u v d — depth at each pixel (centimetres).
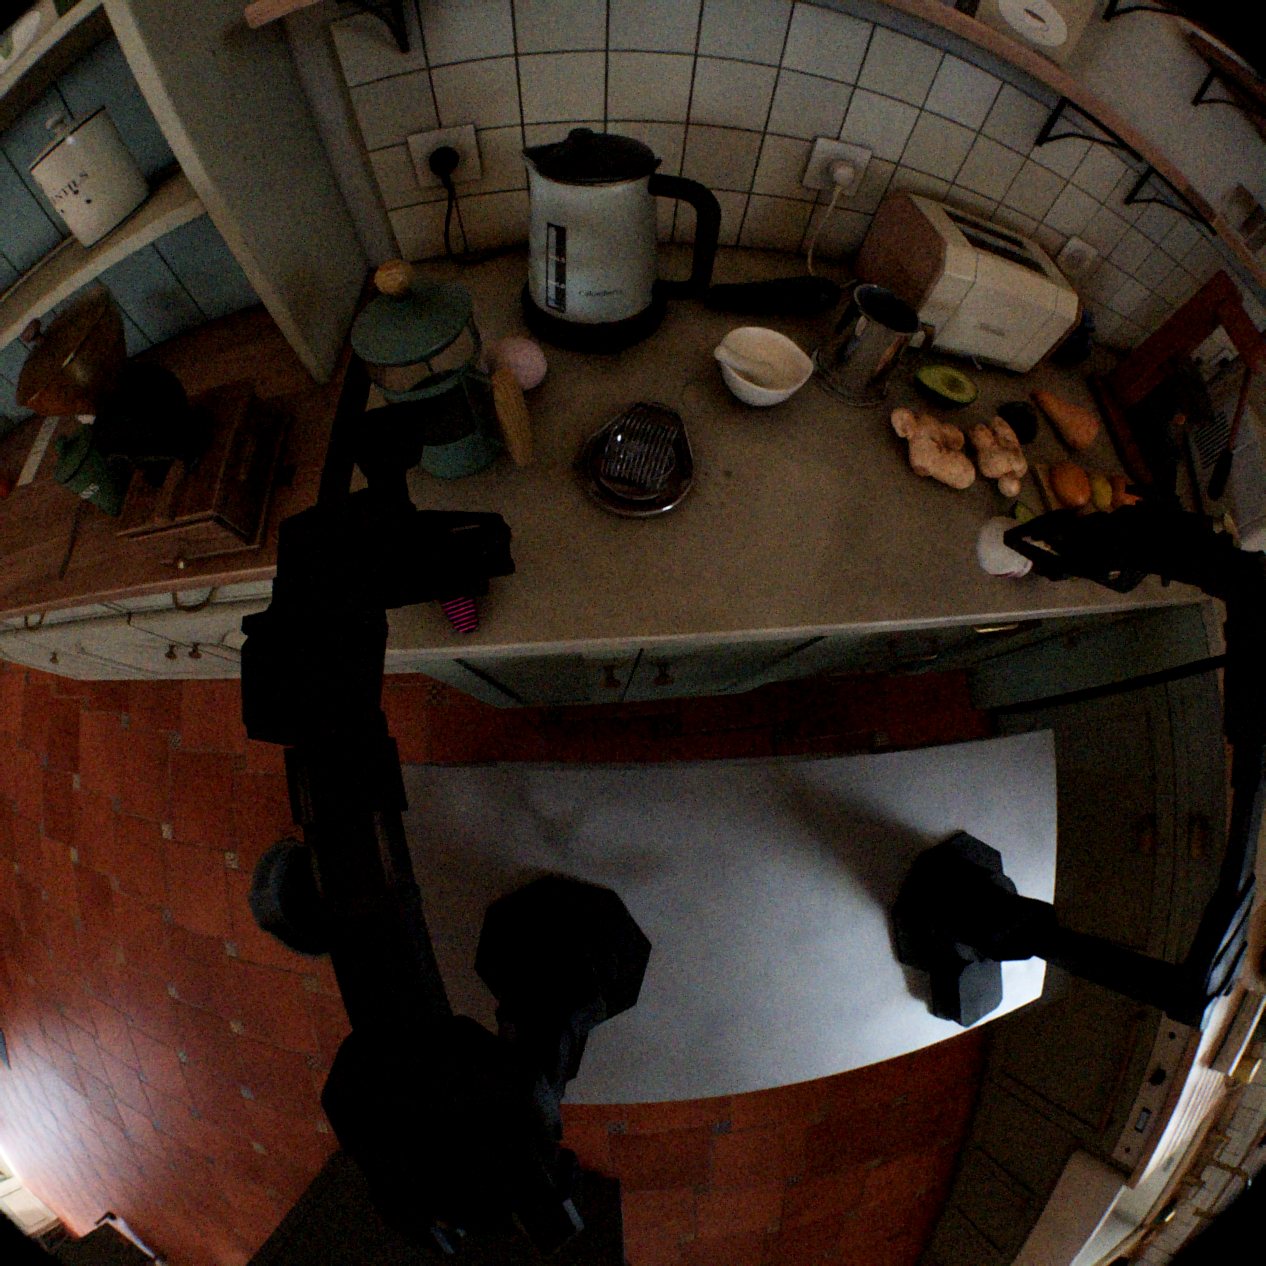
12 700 121.7
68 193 15.6
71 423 52.9
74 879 105.9
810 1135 96.8
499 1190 11.5
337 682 19.0
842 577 47.1
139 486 38.6
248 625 20.1
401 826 19.5
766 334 48.9
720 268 58.9
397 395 35.7
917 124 35.0
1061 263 48.6
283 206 33.7
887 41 24.3
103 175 17.6
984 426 49.4
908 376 55.0
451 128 38.5
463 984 51.1
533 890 54.0
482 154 43.5
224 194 24.5
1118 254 41.4
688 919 54.2
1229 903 12.7
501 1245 56.9
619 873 55.6
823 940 53.3
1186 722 57.3
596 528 47.7
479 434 44.2
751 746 130.6
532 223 40.8
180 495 33.3
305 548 21.1
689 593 46.3
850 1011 50.3
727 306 54.6
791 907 54.6
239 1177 75.5
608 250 41.0
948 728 132.4
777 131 40.8
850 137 39.7
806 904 54.6
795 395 52.9
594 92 36.4
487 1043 15.7
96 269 24.0
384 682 132.6
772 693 134.4
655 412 49.0
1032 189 38.0
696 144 43.9
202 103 16.1
